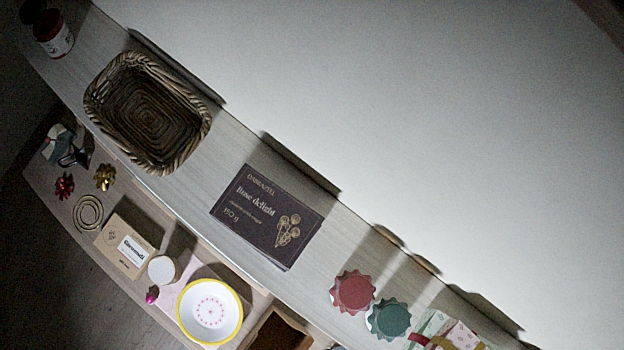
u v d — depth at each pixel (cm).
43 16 72.6
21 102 186.4
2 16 132.7
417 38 32.4
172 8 58.9
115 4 75.7
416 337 75.1
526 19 23.4
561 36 22.3
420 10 29.5
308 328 133.9
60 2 85.5
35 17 73.2
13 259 199.0
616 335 47.2
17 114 188.6
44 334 192.1
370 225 83.9
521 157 35.3
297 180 83.5
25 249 202.3
